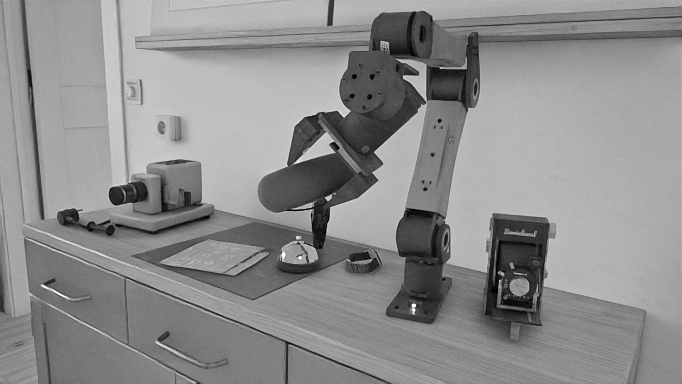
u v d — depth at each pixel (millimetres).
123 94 1660
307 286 913
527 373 650
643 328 857
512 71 940
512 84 944
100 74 2615
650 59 814
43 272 1224
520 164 957
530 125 936
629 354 706
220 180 1453
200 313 888
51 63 2385
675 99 802
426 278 836
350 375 709
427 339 731
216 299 855
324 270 995
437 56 708
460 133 861
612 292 898
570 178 910
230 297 856
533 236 774
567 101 894
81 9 2484
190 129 1496
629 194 860
